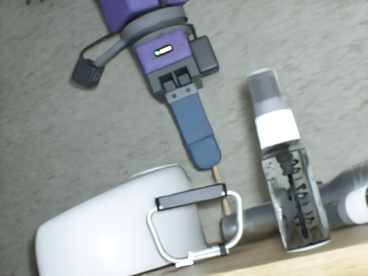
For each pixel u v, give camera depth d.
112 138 0.786
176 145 0.732
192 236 0.566
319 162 0.635
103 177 0.799
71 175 0.830
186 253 0.552
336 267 0.337
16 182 0.894
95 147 0.803
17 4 0.872
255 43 0.667
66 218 0.522
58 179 0.844
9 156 0.899
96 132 0.800
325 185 0.521
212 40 0.697
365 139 0.606
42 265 0.522
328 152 0.629
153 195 0.544
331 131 0.626
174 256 0.539
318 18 0.625
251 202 0.682
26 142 0.876
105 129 0.792
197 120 0.613
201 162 0.614
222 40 0.689
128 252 0.518
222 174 0.700
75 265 0.512
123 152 0.778
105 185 0.797
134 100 0.763
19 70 0.876
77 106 0.816
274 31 0.654
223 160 0.698
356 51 0.605
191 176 0.723
